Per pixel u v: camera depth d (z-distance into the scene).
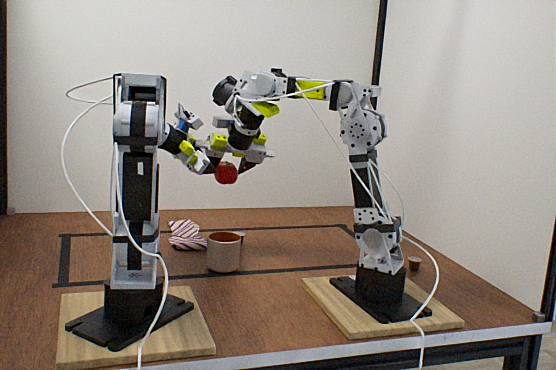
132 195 1.009
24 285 1.200
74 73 1.646
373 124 1.158
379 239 1.171
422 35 1.704
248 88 1.277
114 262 1.014
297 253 1.510
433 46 1.649
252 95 1.324
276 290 1.270
